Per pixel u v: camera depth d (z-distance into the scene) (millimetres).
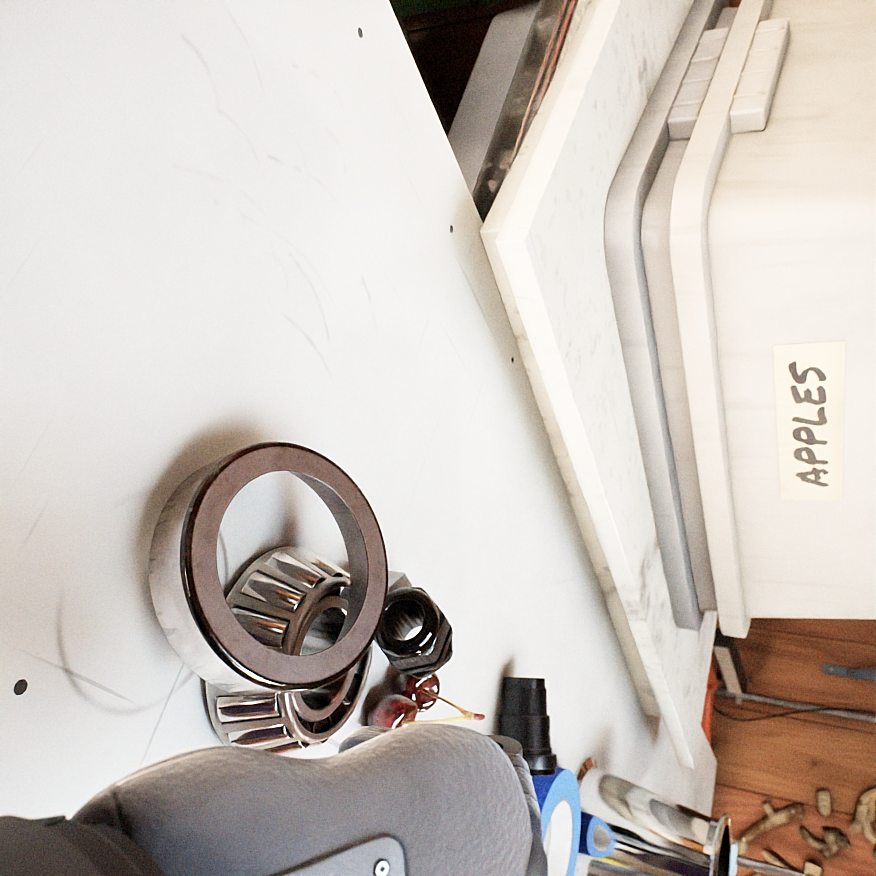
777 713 2692
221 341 347
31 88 268
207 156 336
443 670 544
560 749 762
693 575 876
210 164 338
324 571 374
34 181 270
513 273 509
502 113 764
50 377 278
